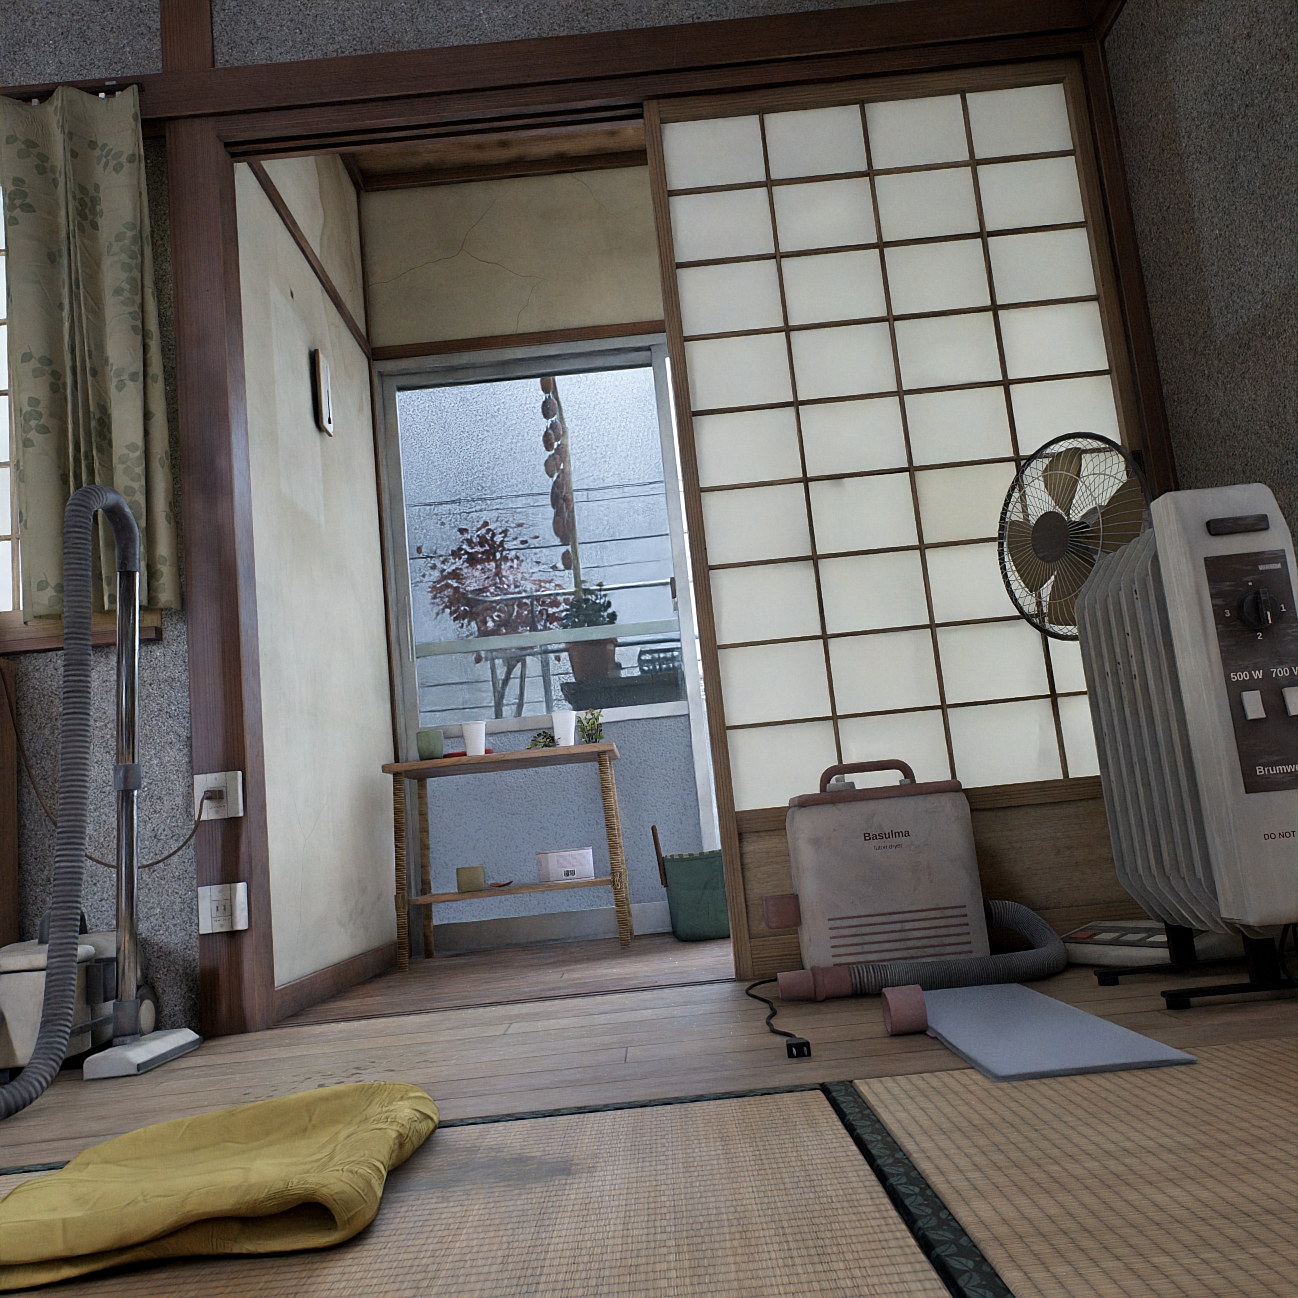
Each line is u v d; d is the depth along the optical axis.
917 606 2.259
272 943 2.224
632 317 3.697
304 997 2.392
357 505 3.330
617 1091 1.296
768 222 2.383
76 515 1.805
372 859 3.100
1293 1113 0.965
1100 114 2.361
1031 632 2.249
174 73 2.381
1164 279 2.221
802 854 1.913
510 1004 2.127
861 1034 1.491
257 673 2.290
